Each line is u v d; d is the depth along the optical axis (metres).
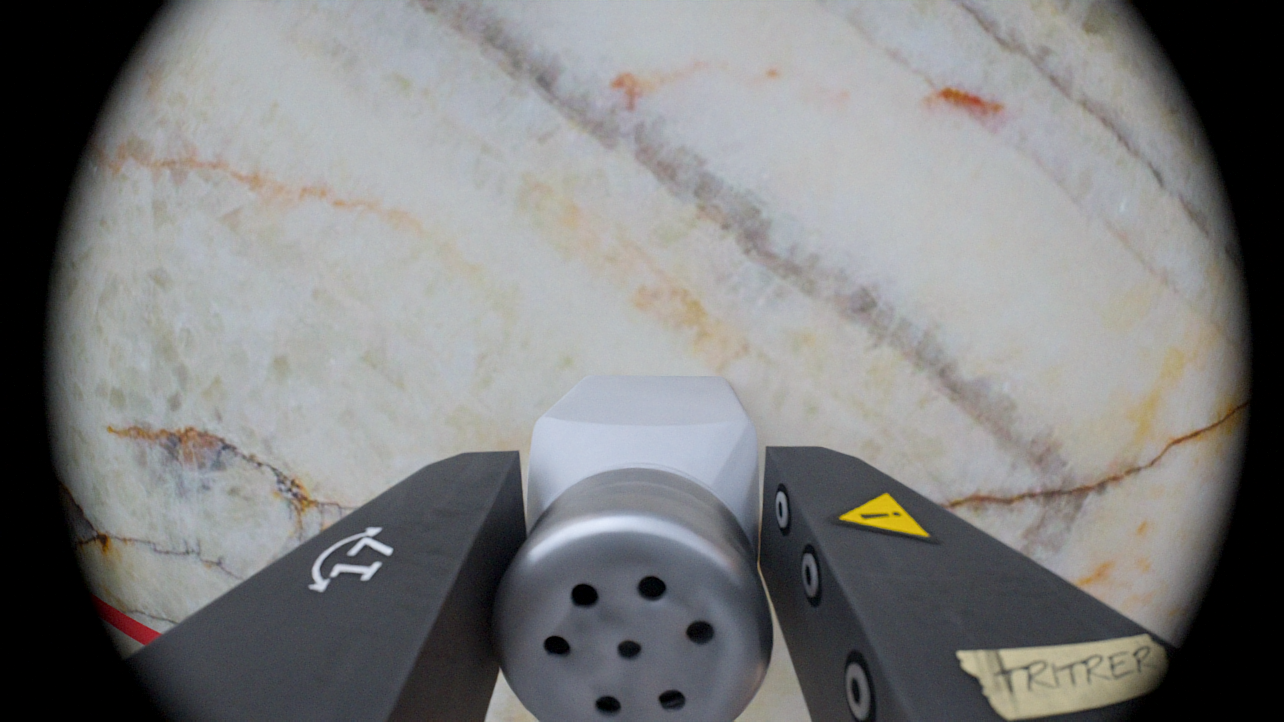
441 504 0.076
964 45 0.143
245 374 0.169
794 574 0.076
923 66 0.145
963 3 0.141
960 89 0.145
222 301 0.166
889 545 0.065
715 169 0.152
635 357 0.161
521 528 0.094
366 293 0.162
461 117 0.154
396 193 0.158
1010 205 0.149
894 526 0.068
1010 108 0.145
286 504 0.174
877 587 0.057
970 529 0.067
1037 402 0.156
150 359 0.170
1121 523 0.159
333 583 0.058
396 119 0.155
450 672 0.056
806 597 0.070
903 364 0.157
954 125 0.147
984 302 0.153
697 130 0.151
